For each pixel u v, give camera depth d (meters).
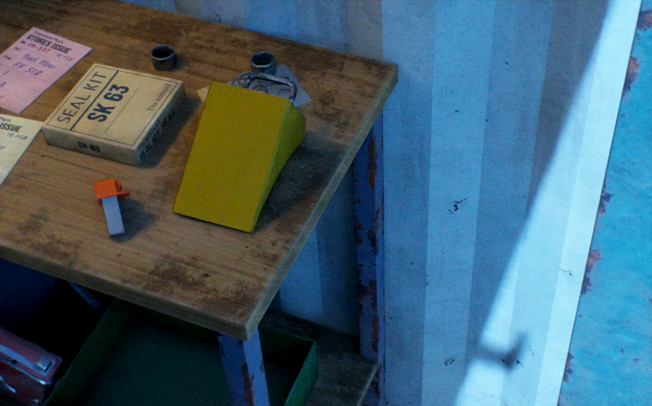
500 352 1.754
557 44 1.264
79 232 1.174
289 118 1.182
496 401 1.861
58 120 1.262
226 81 1.342
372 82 1.324
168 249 1.149
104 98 1.287
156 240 1.159
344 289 1.816
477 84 1.360
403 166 1.486
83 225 1.181
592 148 1.318
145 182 1.223
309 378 1.719
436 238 1.575
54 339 1.856
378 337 1.734
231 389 1.223
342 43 1.417
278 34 1.436
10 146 1.278
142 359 1.811
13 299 1.821
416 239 1.586
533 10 1.252
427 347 1.778
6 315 1.814
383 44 1.342
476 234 1.574
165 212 1.188
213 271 1.124
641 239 1.386
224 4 1.410
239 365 1.175
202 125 1.189
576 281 1.502
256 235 1.156
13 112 1.323
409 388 1.886
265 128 1.171
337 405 1.729
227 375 1.203
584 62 1.241
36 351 1.689
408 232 1.582
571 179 1.373
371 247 1.569
